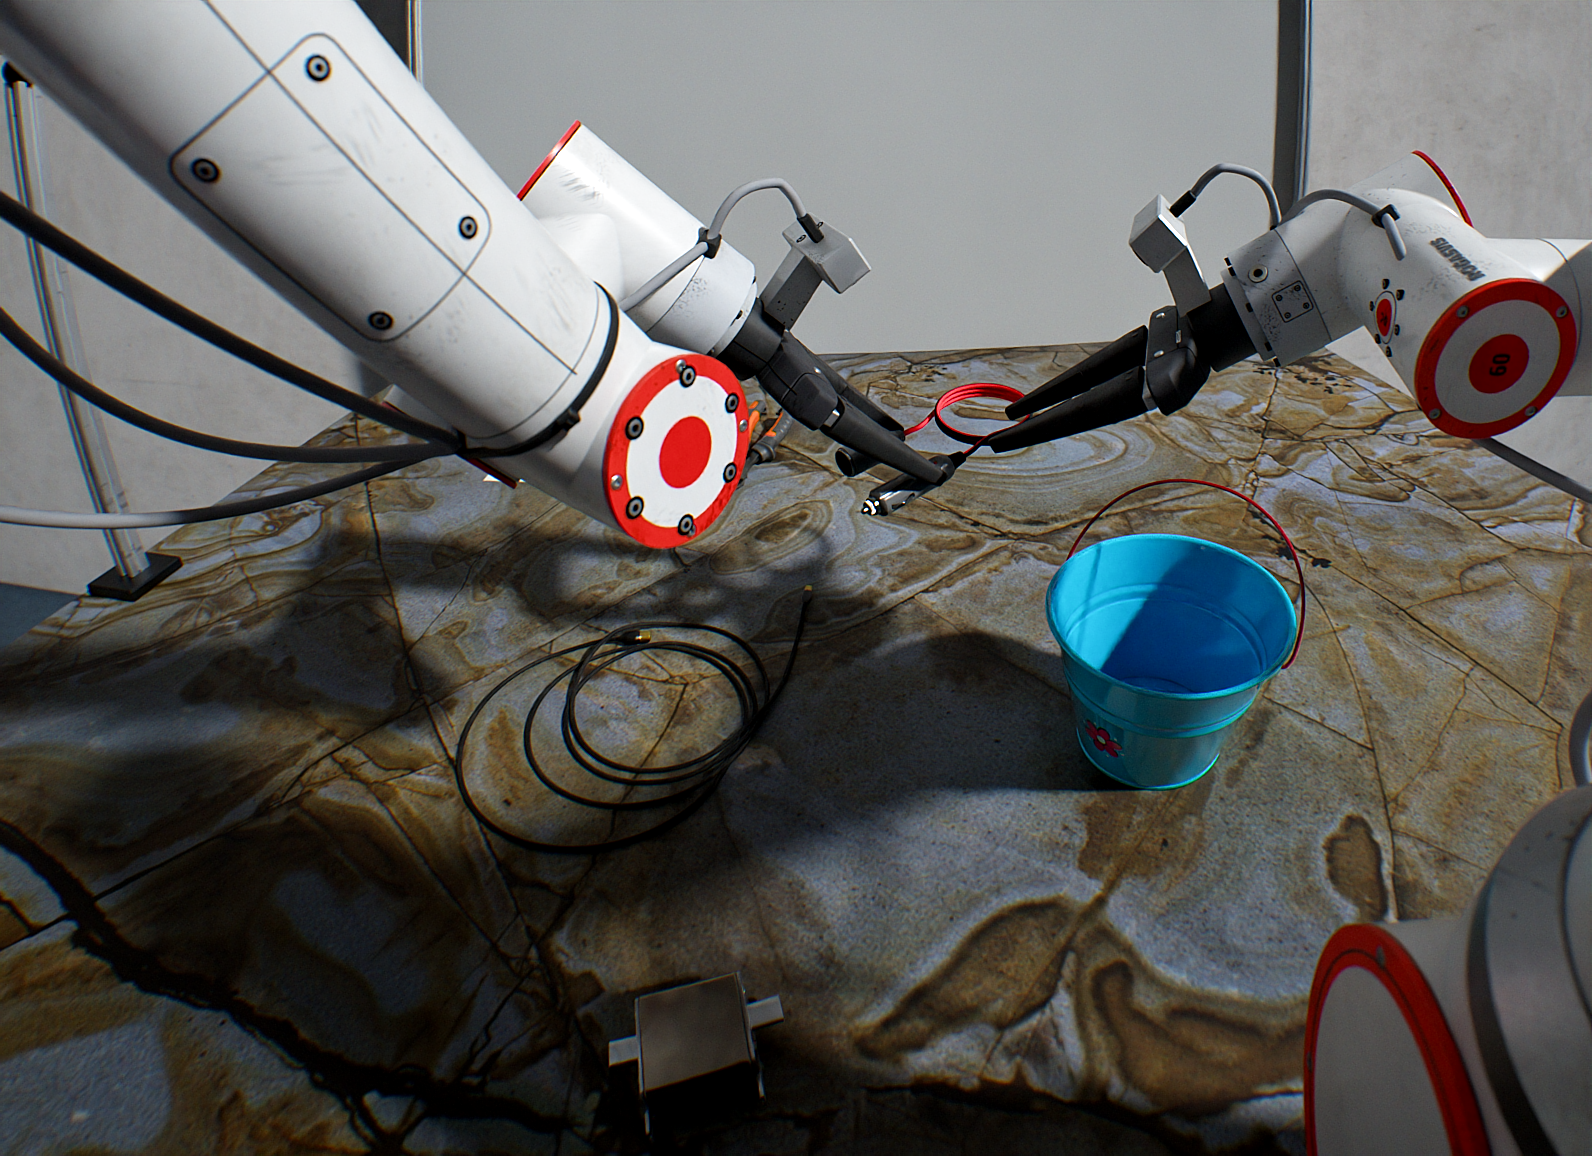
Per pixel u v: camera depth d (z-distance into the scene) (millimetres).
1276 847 318
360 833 280
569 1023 213
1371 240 344
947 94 1132
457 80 1013
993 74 1137
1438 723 387
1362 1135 100
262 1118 145
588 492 233
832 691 459
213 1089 148
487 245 190
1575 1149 58
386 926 235
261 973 195
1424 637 474
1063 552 639
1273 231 415
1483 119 1441
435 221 173
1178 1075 205
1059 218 1188
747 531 660
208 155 122
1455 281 269
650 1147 171
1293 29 1198
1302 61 1202
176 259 1043
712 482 277
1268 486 737
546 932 254
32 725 268
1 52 92
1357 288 346
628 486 235
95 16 96
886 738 417
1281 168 1234
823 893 300
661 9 1048
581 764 366
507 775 345
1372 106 1385
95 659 333
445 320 180
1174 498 727
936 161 1145
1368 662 458
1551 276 267
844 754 401
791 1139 181
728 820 342
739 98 1087
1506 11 1412
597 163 355
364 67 154
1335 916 270
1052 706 447
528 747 367
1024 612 553
